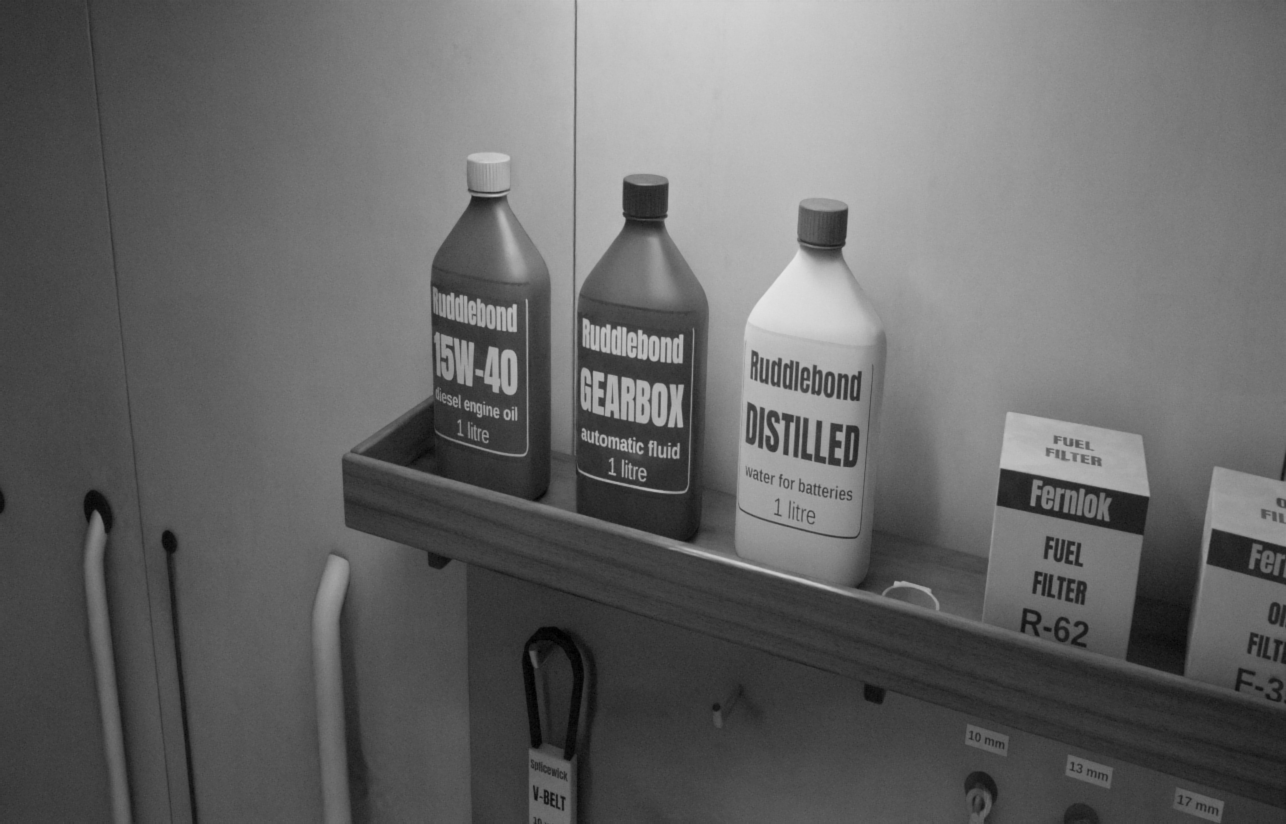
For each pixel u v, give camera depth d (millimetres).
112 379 1379
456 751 1285
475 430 1017
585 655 1159
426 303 1157
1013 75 875
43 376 1430
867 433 875
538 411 1009
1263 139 815
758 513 920
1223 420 870
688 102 990
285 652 1364
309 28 1138
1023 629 827
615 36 1004
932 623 805
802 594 843
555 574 934
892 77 913
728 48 964
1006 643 786
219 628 1403
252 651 1388
